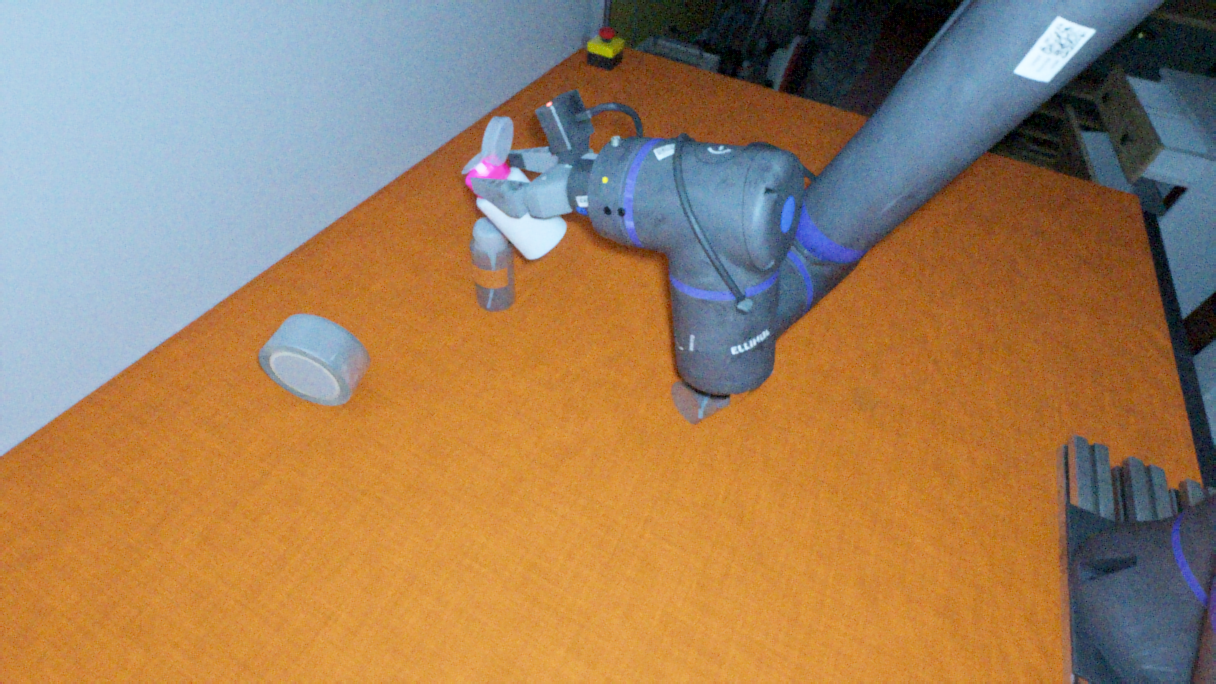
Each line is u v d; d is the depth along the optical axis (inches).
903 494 28.88
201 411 28.91
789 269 22.59
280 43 31.03
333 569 24.45
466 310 34.80
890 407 32.43
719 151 18.96
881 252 41.64
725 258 19.26
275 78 31.53
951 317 37.69
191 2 26.48
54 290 25.97
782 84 115.00
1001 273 41.11
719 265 19.04
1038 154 117.85
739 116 53.42
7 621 22.27
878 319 37.04
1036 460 30.83
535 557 25.43
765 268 19.26
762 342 21.73
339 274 35.98
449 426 29.44
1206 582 19.91
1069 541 25.93
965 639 24.55
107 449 27.21
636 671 22.80
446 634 23.15
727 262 19.36
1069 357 36.11
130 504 25.59
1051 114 111.63
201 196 30.35
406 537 25.57
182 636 22.39
